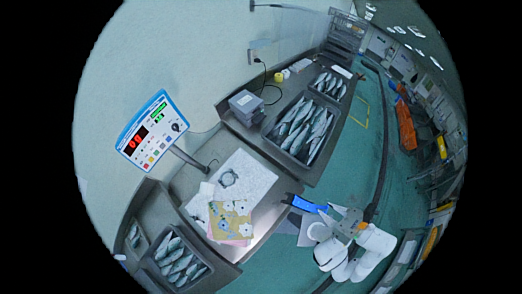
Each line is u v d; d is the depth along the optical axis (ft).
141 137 0.711
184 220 1.520
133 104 0.863
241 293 1.744
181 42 1.016
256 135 2.457
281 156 2.253
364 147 5.567
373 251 0.433
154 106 0.751
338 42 4.252
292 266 2.748
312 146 2.264
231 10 1.179
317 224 1.862
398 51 9.985
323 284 1.966
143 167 0.776
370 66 12.167
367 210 0.663
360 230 0.689
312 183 2.006
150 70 0.876
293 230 3.597
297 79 3.564
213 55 1.622
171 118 0.954
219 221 1.565
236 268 1.163
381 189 4.284
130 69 0.584
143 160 0.774
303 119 2.502
